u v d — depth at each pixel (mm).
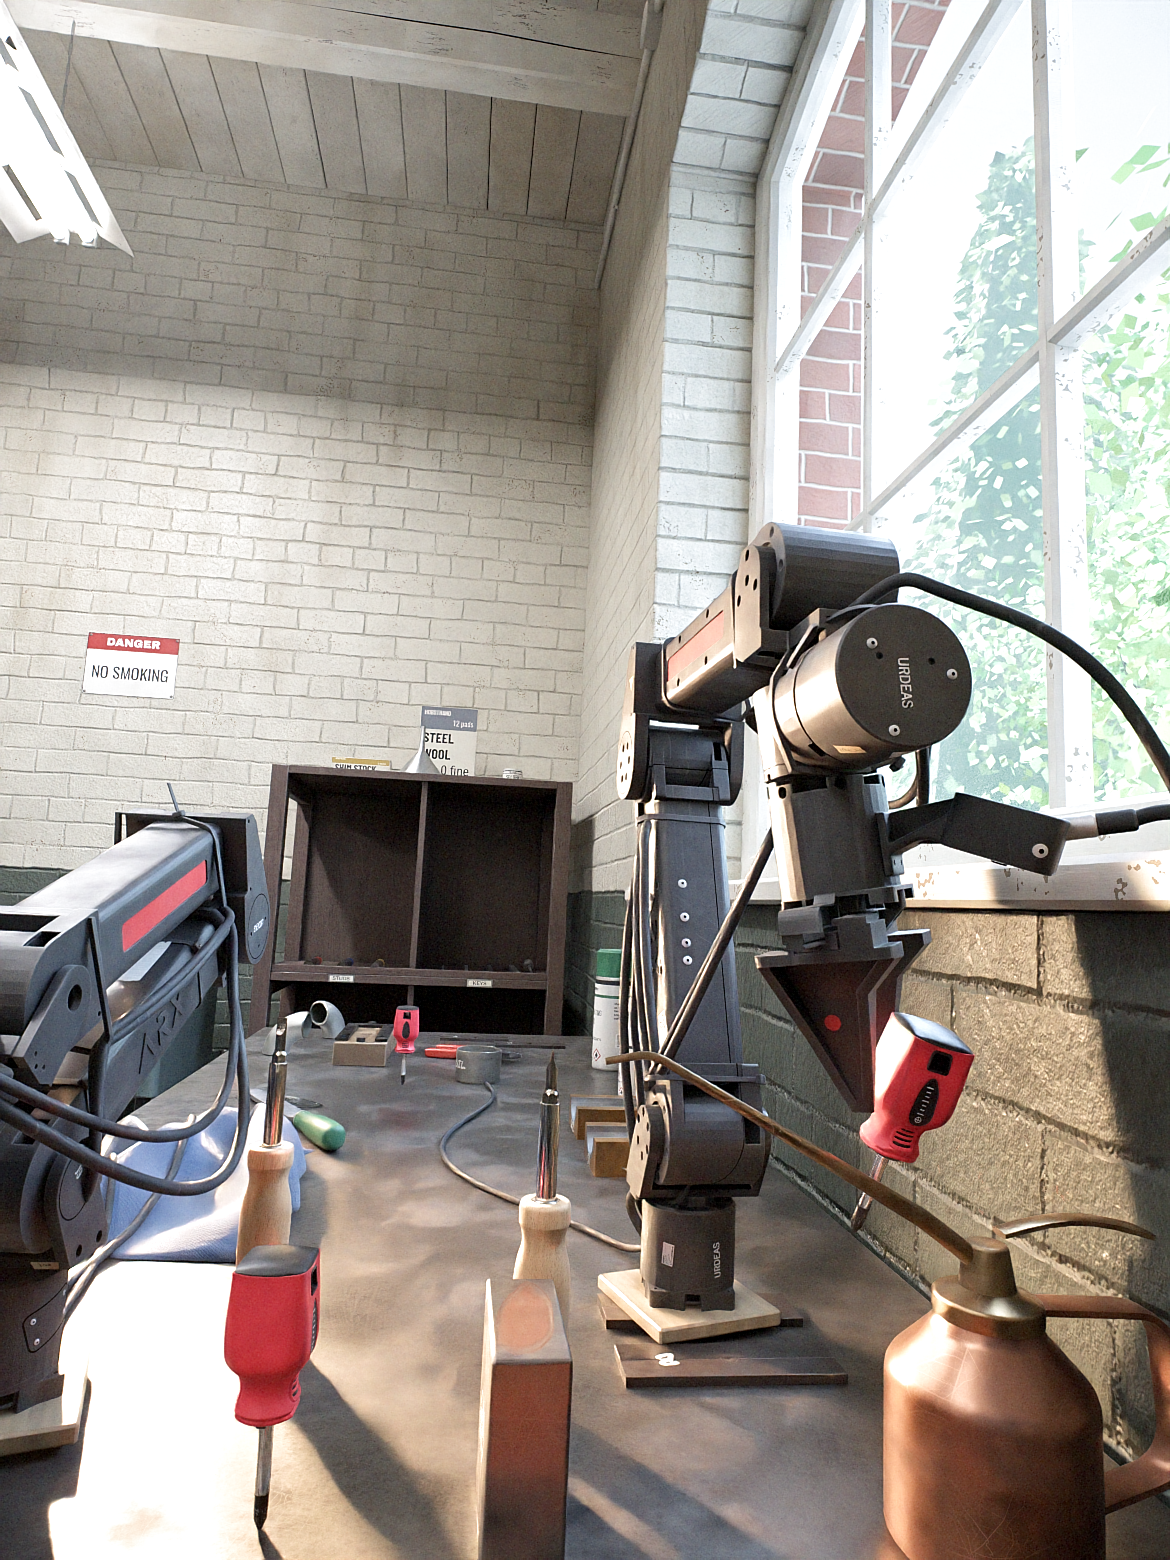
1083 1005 530
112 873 538
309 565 3051
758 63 1849
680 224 2039
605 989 1483
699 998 560
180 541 3008
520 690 3086
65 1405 437
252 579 3021
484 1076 1312
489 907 2951
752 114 1942
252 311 3137
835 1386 515
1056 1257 540
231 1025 574
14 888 2812
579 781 3026
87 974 449
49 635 2919
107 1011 462
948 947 680
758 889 1031
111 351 3059
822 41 1732
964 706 382
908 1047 413
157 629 2963
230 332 3118
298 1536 375
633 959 651
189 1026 2426
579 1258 684
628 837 2049
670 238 2032
